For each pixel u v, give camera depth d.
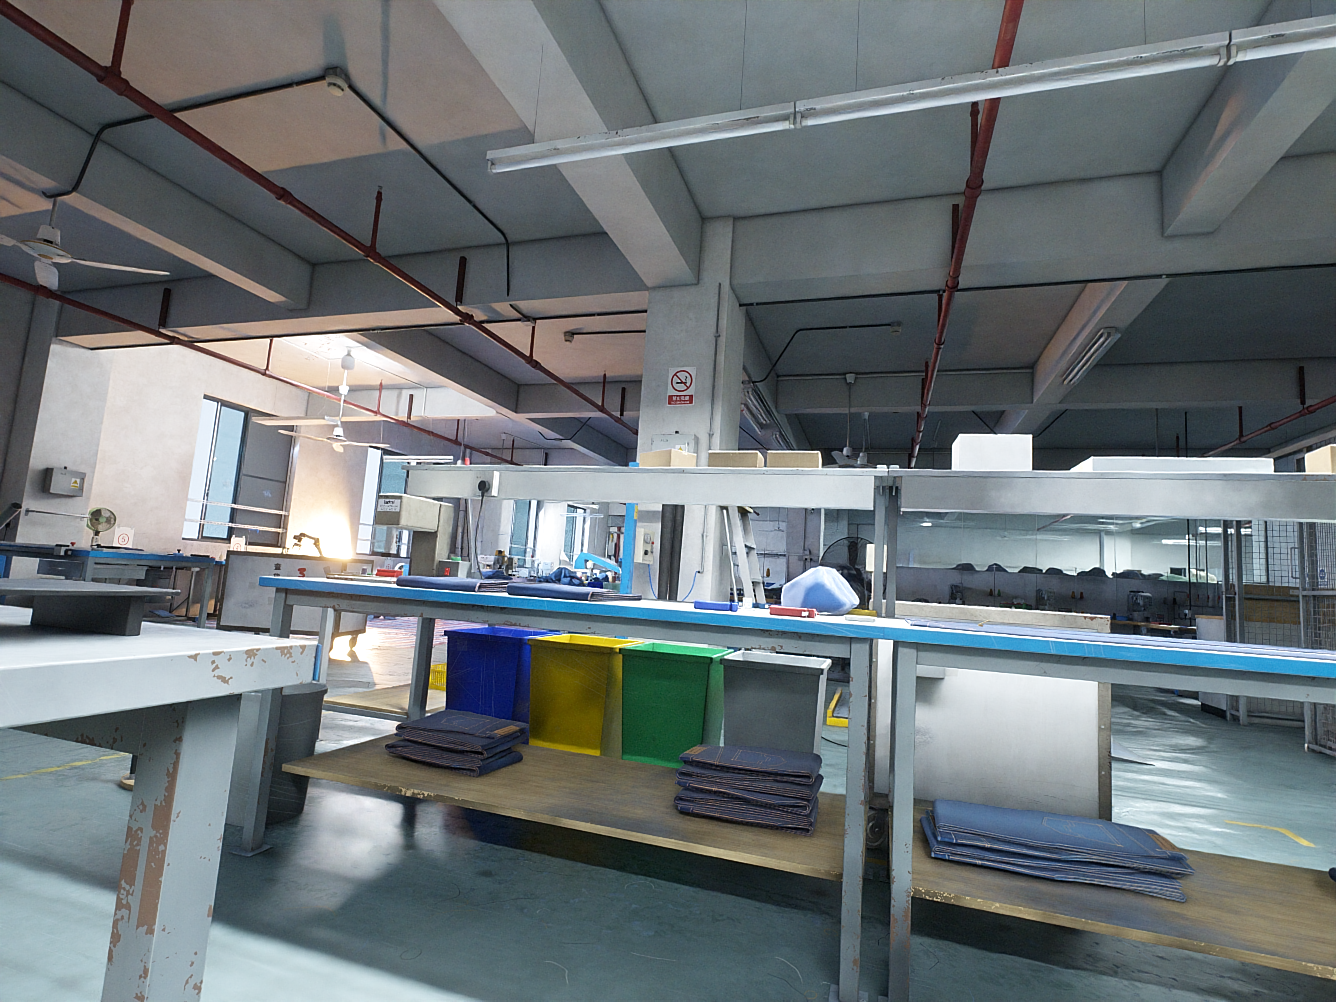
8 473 6.883
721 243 4.741
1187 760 4.053
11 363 6.955
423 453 13.175
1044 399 7.089
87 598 0.464
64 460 7.087
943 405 7.562
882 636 1.446
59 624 0.470
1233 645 1.579
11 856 1.814
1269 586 5.849
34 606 0.480
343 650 6.483
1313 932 1.397
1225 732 5.164
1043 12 2.961
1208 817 2.912
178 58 3.588
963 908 1.886
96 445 7.370
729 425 4.831
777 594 8.765
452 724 2.225
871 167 4.108
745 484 2.151
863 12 3.022
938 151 3.921
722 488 2.173
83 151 4.261
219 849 0.453
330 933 1.544
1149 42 3.079
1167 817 2.872
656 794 2.016
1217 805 3.111
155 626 0.518
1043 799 2.120
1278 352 6.487
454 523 14.187
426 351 7.469
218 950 1.448
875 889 1.970
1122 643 1.330
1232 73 3.147
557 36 2.692
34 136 4.017
